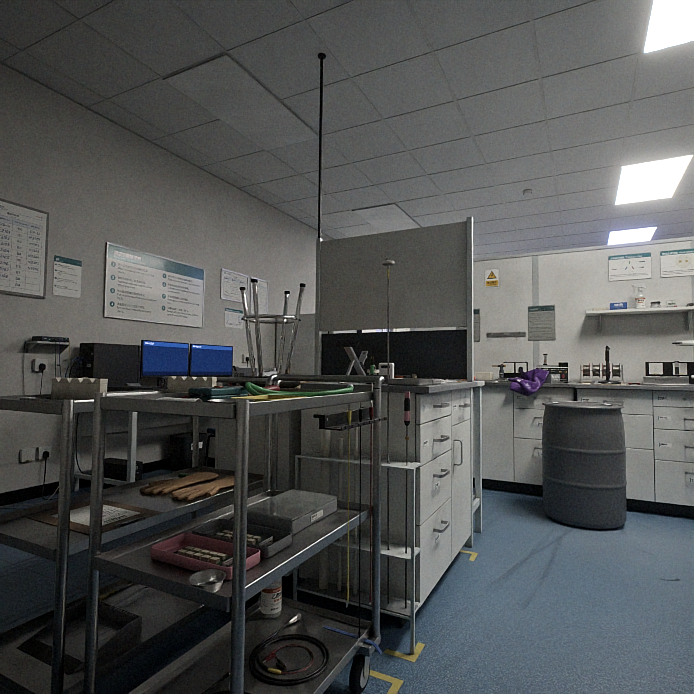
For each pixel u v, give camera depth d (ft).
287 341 18.862
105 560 3.247
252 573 3.220
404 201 18.382
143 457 13.397
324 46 9.606
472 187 16.948
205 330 15.665
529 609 5.938
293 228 20.533
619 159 14.602
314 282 22.078
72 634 4.411
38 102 10.934
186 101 11.660
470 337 8.117
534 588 6.514
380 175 15.981
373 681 4.537
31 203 10.763
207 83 10.835
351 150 14.179
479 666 4.783
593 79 10.622
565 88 10.970
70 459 3.546
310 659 4.076
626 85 10.832
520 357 13.476
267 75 10.594
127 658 4.051
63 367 11.373
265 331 18.622
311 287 21.828
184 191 14.920
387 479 5.345
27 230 10.627
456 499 6.953
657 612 5.895
